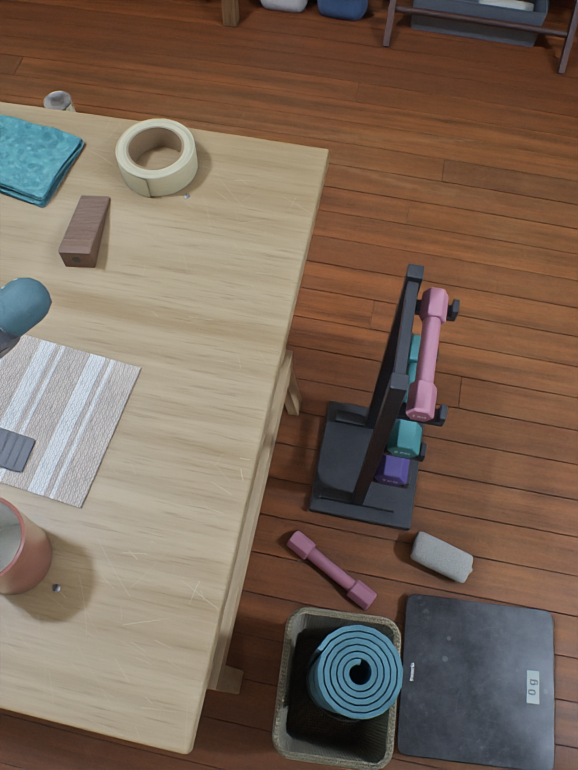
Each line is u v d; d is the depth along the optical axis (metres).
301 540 1.404
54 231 0.864
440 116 1.945
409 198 1.819
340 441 1.511
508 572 1.412
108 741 1.281
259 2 2.154
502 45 2.073
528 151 1.891
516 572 1.412
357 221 1.787
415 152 1.887
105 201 0.875
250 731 1.287
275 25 2.107
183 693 0.640
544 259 1.739
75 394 0.767
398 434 1.093
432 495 1.481
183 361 0.787
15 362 0.783
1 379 0.774
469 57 2.049
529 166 1.868
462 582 1.370
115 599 0.676
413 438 1.090
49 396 0.765
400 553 1.429
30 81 2.007
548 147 1.898
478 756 1.247
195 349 0.793
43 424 0.751
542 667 1.312
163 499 0.719
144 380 0.777
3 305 0.405
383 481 1.257
